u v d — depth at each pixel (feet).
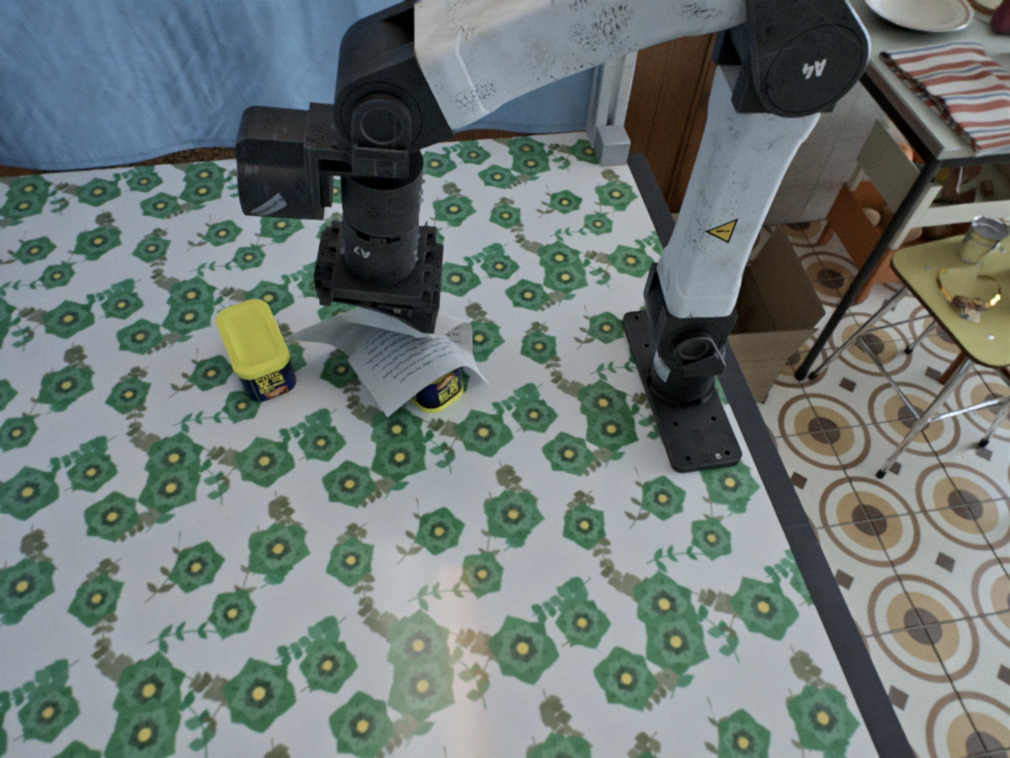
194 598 1.969
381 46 1.364
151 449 2.234
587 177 3.074
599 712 1.834
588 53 1.353
